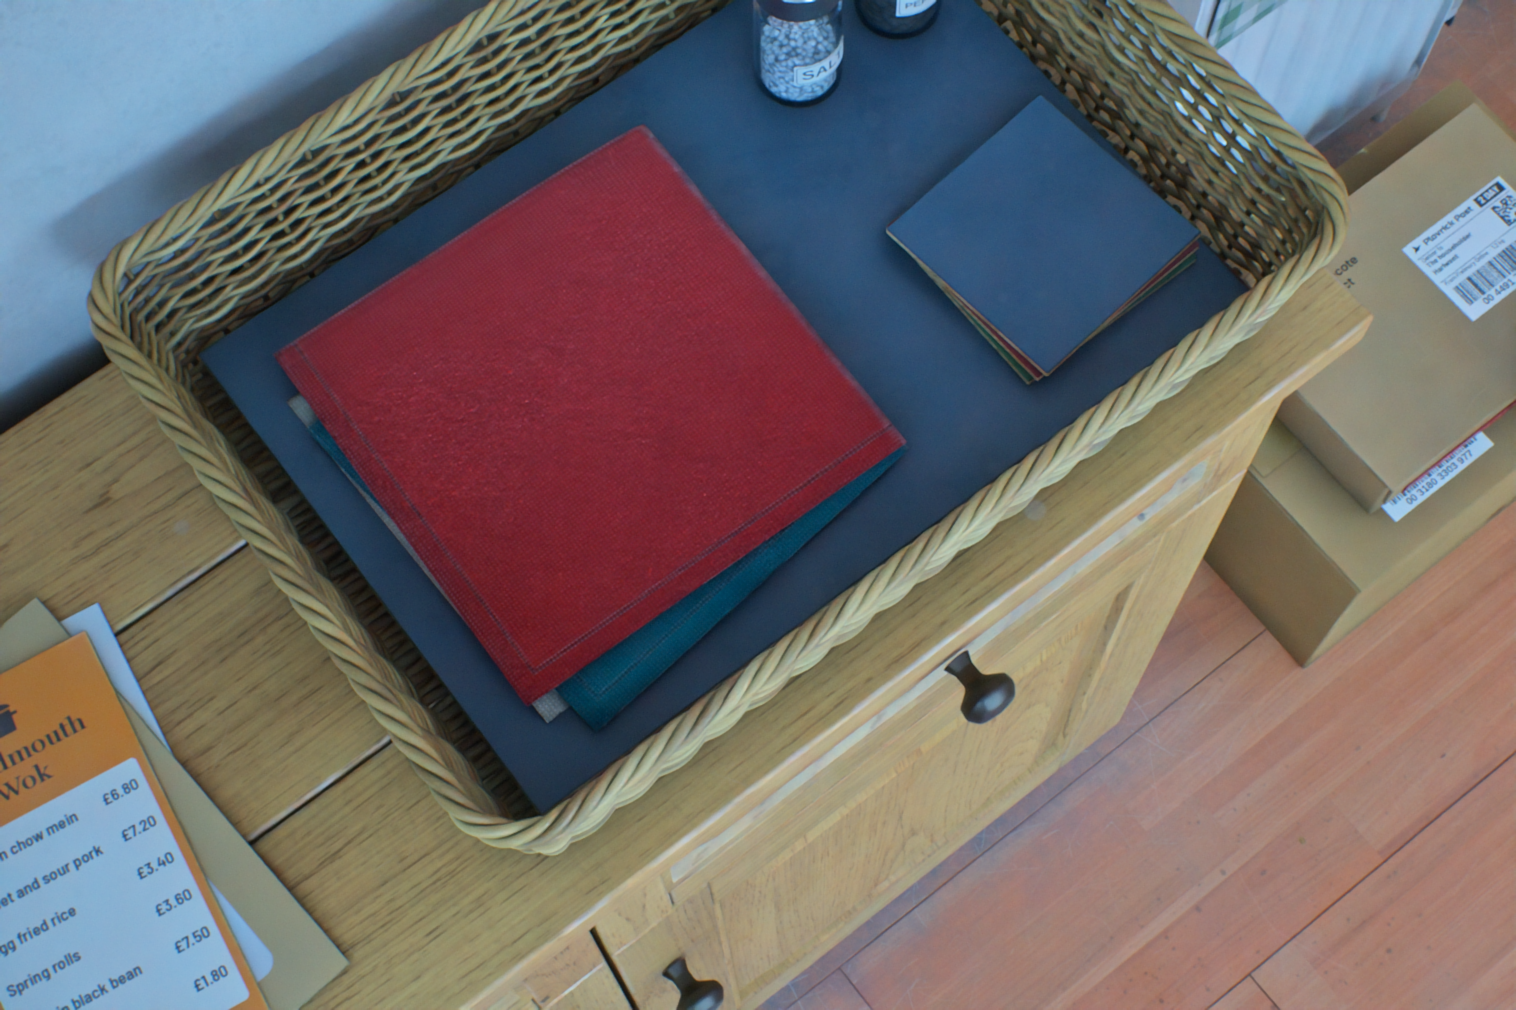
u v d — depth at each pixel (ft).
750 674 2.782
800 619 3.053
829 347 3.200
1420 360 5.219
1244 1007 5.525
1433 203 5.366
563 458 3.095
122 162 3.065
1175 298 3.222
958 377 3.181
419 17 3.257
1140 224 3.211
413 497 3.080
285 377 3.193
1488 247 5.320
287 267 3.248
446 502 3.075
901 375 3.183
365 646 2.945
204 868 3.019
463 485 3.084
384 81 3.099
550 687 2.980
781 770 3.080
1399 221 5.350
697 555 3.043
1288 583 5.557
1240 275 3.310
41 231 3.068
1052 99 3.343
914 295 3.229
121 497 3.228
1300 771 5.739
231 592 3.175
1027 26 3.418
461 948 2.989
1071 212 3.219
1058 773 5.744
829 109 3.341
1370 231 5.341
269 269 3.227
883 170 3.303
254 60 3.080
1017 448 3.141
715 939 4.126
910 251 3.208
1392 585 5.594
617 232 3.220
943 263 3.192
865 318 3.216
